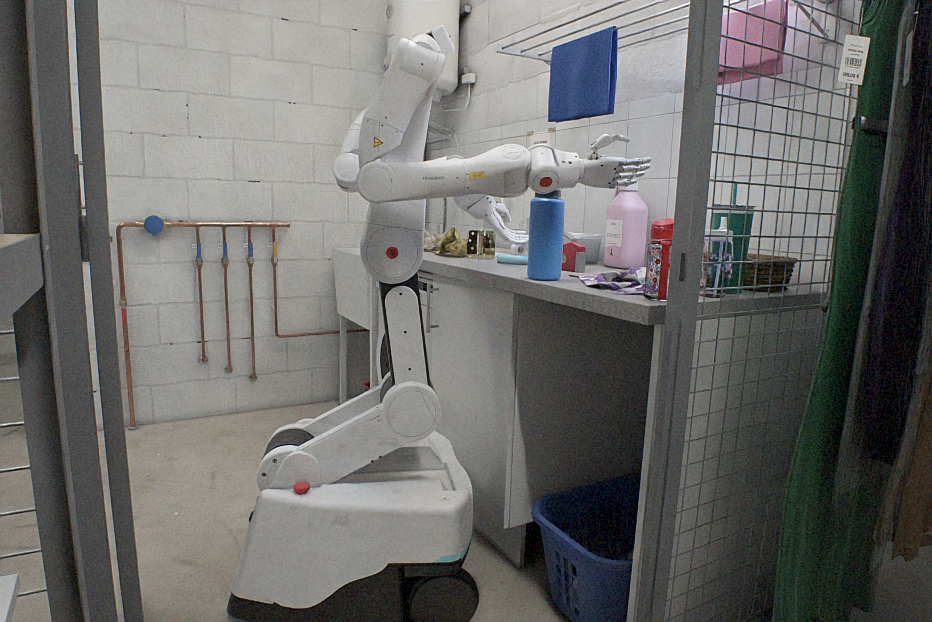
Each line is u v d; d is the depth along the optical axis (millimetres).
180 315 2894
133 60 2615
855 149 933
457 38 2845
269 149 2967
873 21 895
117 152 2647
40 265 509
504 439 1726
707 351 1265
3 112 510
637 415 1958
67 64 579
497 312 1717
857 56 896
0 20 497
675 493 1136
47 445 570
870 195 958
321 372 3296
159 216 2776
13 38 504
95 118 617
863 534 1107
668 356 1095
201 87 2769
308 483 1487
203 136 2810
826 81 1415
